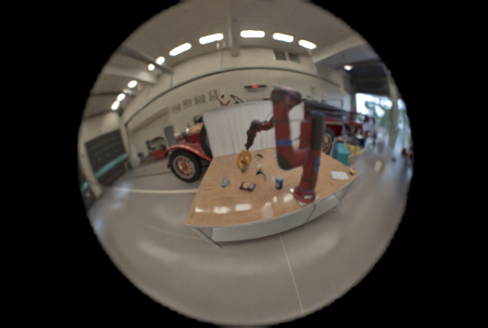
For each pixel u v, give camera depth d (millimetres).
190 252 726
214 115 1401
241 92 4556
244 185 823
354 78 2748
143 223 928
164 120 4591
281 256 653
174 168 2085
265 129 818
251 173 1063
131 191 1883
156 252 528
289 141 460
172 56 2190
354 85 3263
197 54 2983
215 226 528
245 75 4112
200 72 3711
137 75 1485
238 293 279
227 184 922
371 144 2356
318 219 932
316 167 474
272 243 841
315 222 912
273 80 4305
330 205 868
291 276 383
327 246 527
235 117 1449
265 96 4736
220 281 415
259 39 2484
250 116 1466
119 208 944
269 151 1578
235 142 1627
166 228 1008
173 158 1960
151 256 417
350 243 349
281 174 952
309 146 474
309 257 517
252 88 4492
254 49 3277
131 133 4262
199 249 795
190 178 2242
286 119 422
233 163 1362
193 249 779
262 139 1652
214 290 288
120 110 2834
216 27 1315
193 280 354
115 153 2901
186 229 1072
